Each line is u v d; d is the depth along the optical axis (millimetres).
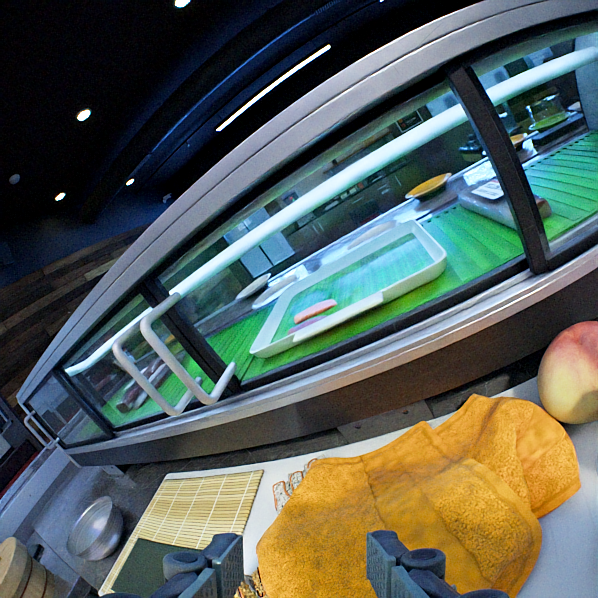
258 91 3492
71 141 2061
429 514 139
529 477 149
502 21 112
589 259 163
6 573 201
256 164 195
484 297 219
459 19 121
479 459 176
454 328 215
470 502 128
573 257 174
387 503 174
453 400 300
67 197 2869
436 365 237
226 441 354
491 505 119
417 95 177
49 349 374
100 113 2030
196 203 218
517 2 99
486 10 111
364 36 3460
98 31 1175
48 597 246
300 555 159
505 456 155
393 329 260
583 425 152
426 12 3030
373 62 150
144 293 308
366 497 203
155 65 1937
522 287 191
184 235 232
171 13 1443
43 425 592
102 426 458
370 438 328
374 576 82
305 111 173
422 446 241
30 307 2282
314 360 294
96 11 1000
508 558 89
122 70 1722
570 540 91
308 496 228
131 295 315
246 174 200
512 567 93
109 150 2707
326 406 285
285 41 2749
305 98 169
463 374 235
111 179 2878
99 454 521
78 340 352
